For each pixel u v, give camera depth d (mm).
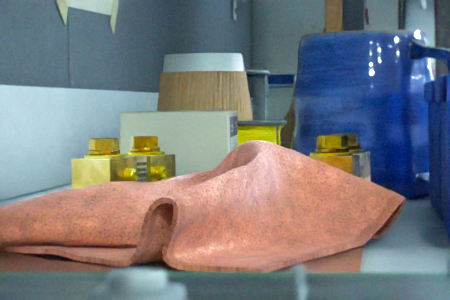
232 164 524
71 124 1013
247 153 503
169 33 1512
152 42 1400
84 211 508
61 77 1002
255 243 493
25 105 883
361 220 526
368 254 503
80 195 516
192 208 447
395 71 777
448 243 538
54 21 982
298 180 532
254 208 489
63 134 987
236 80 1090
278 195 513
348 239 519
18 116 866
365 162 674
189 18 1670
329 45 785
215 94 1076
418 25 5408
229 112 764
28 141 890
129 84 1270
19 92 869
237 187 469
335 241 515
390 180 775
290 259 459
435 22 2199
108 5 1171
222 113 759
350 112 776
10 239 511
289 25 2435
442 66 2199
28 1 911
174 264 452
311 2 2427
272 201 506
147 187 526
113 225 505
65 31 1016
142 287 175
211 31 1884
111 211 509
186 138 762
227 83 1082
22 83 893
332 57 783
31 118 898
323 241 513
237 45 2220
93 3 1111
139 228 505
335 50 782
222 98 1079
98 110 1109
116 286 176
